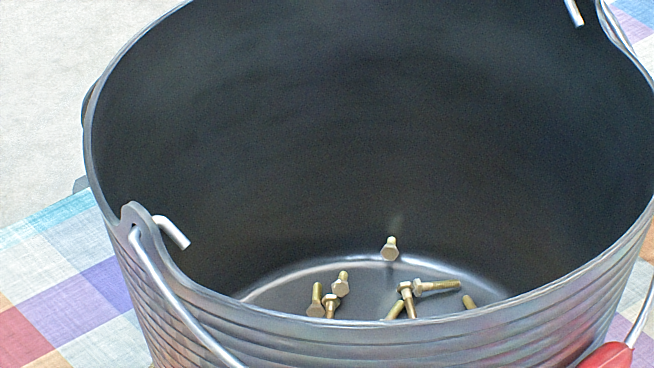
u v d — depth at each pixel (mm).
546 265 1157
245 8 1108
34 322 1186
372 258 1226
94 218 1267
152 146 1080
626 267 953
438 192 1194
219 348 890
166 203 1106
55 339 1174
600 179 1085
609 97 1070
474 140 1164
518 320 890
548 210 1143
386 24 1139
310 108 1162
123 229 911
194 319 890
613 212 1068
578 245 1118
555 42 1098
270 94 1144
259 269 1203
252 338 898
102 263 1231
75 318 1189
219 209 1156
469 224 1196
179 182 1115
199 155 1125
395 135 1179
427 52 1144
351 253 1226
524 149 1143
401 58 1149
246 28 1114
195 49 1094
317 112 1165
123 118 1046
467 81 1146
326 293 1203
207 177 1137
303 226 1206
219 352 890
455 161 1178
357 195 1203
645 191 1011
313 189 1194
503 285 1197
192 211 1134
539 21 1101
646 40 1439
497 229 1184
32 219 1266
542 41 1105
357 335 872
